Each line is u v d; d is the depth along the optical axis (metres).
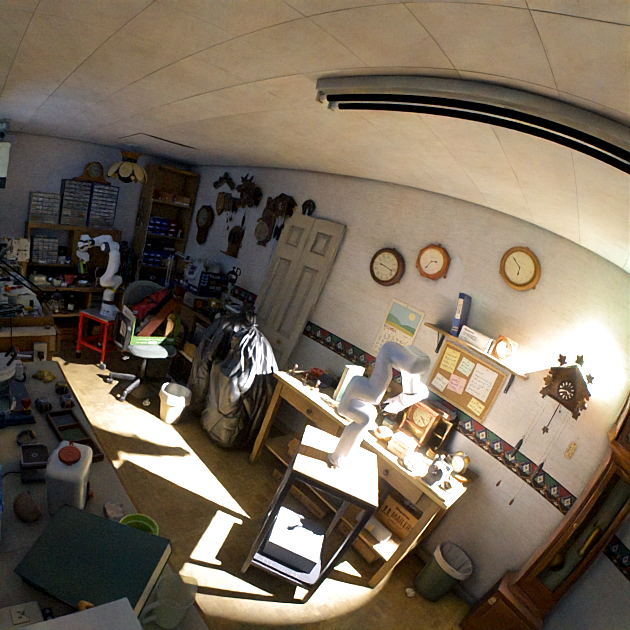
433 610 1.759
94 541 0.728
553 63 0.240
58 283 3.601
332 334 2.715
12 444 1.092
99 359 3.874
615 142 0.256
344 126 1.352
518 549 1.538
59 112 2.164
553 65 0.245
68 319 4.449
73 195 3.472
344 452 1.544
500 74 0.419
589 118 0.283
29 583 0.703
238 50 0.903
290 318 2.883
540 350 1.406
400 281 2.148
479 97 0.541
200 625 0.710
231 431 2.766
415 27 0.441
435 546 2.056
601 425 1.098
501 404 1.652
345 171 2.223
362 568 2.019
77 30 0.872
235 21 0.709
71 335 4.139
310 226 2.682
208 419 2.935
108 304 3.516
